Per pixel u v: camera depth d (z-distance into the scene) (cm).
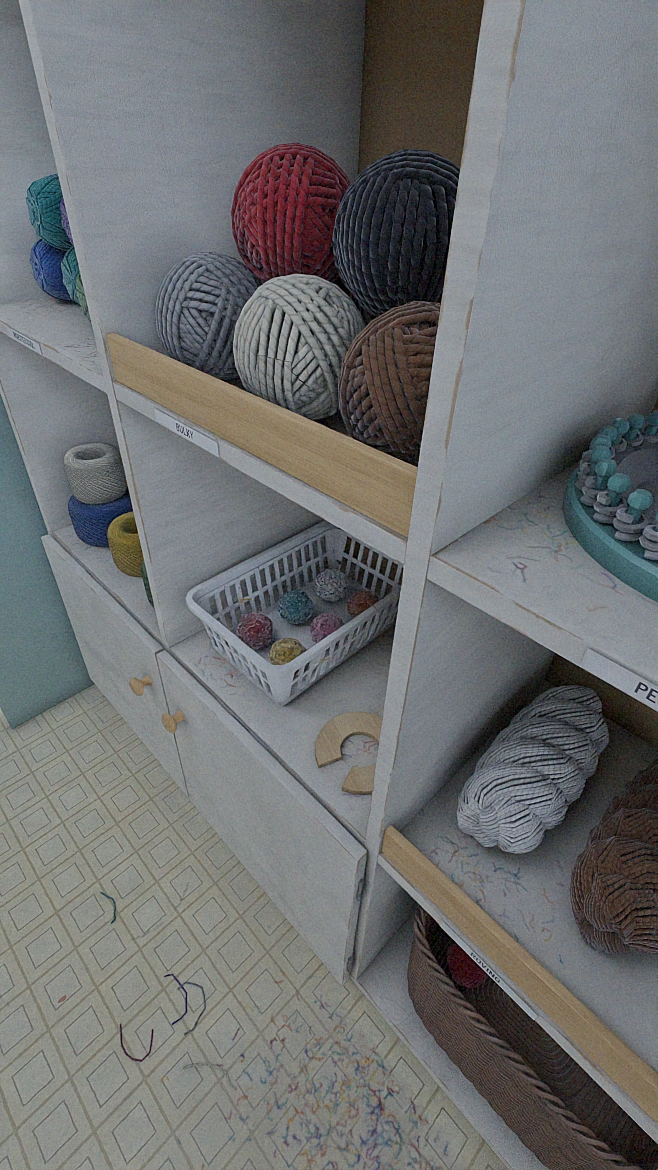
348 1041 81.3
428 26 53.0
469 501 33.8
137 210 50.0
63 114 43.3
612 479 32.2
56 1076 77.4
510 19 19.5
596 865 48.8
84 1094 76.1
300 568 86.3
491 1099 69.1
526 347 30.0
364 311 52.4
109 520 93.8
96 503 93.3
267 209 42.5
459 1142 73.5
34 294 82.0
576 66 22.3
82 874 98.4
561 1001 44.0
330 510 38.6
